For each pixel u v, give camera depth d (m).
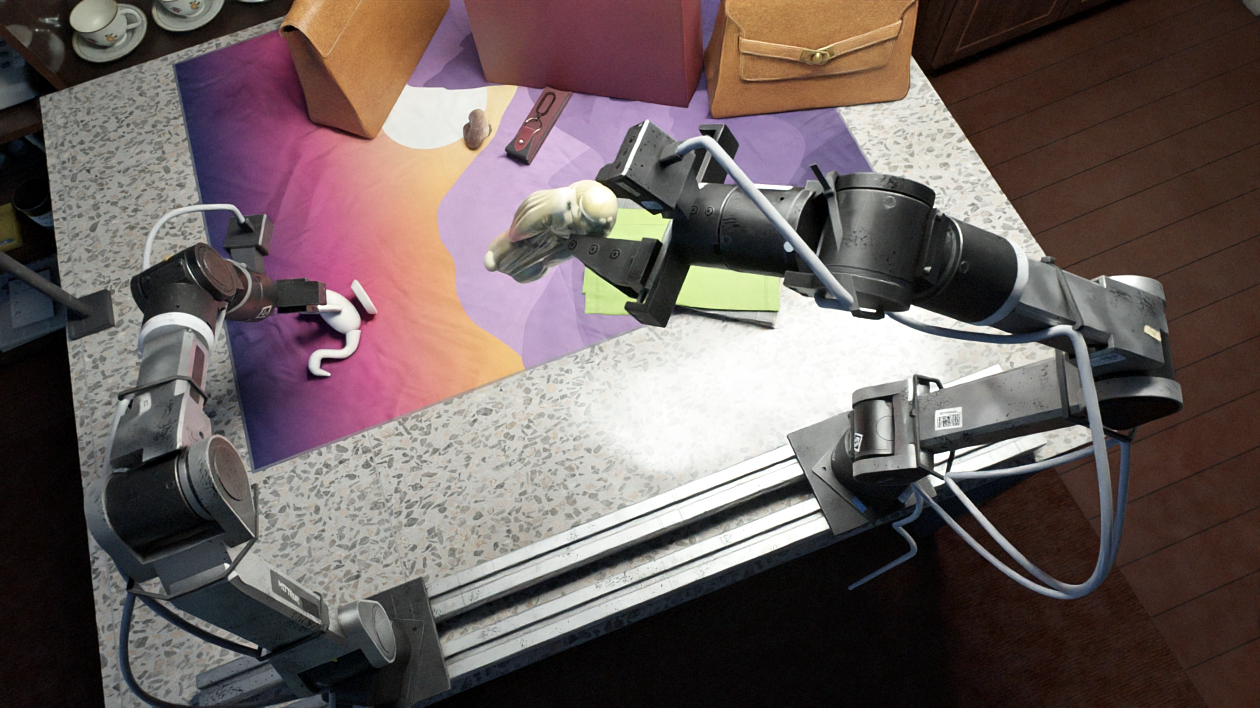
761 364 1.079
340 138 1.275
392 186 1.233
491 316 1.137
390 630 0.845
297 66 1.169
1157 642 1.735
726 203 0.527
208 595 0.616
